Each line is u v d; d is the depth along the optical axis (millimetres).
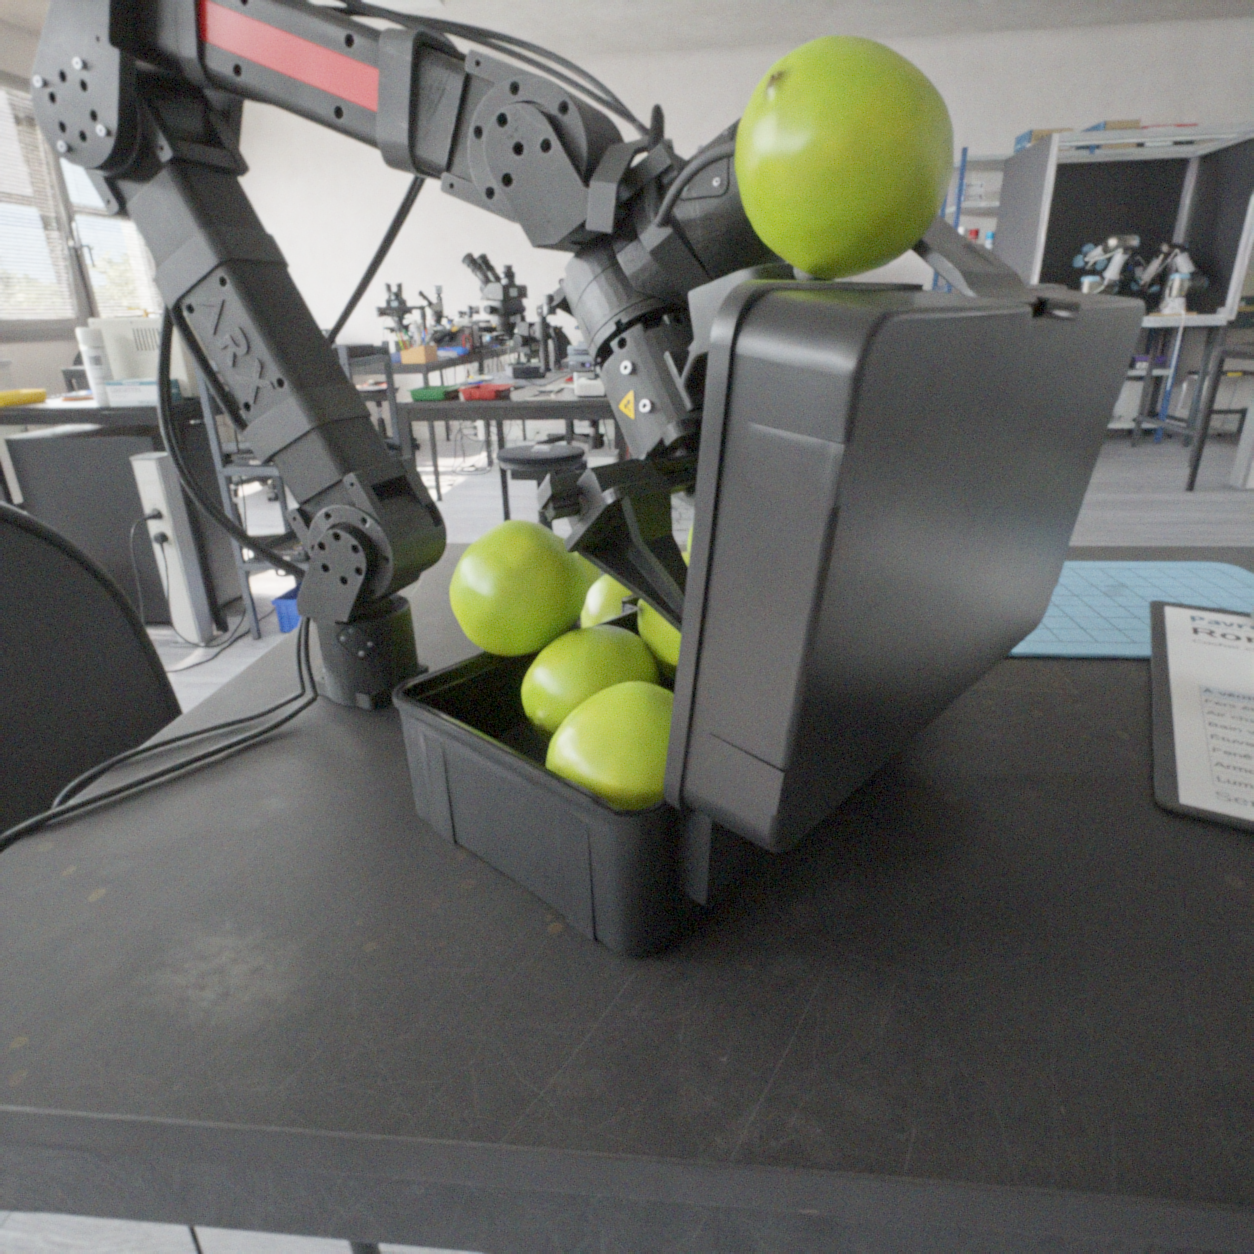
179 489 2442
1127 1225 228
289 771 445
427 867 365
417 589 735
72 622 797
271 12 380
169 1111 256
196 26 391
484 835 360
